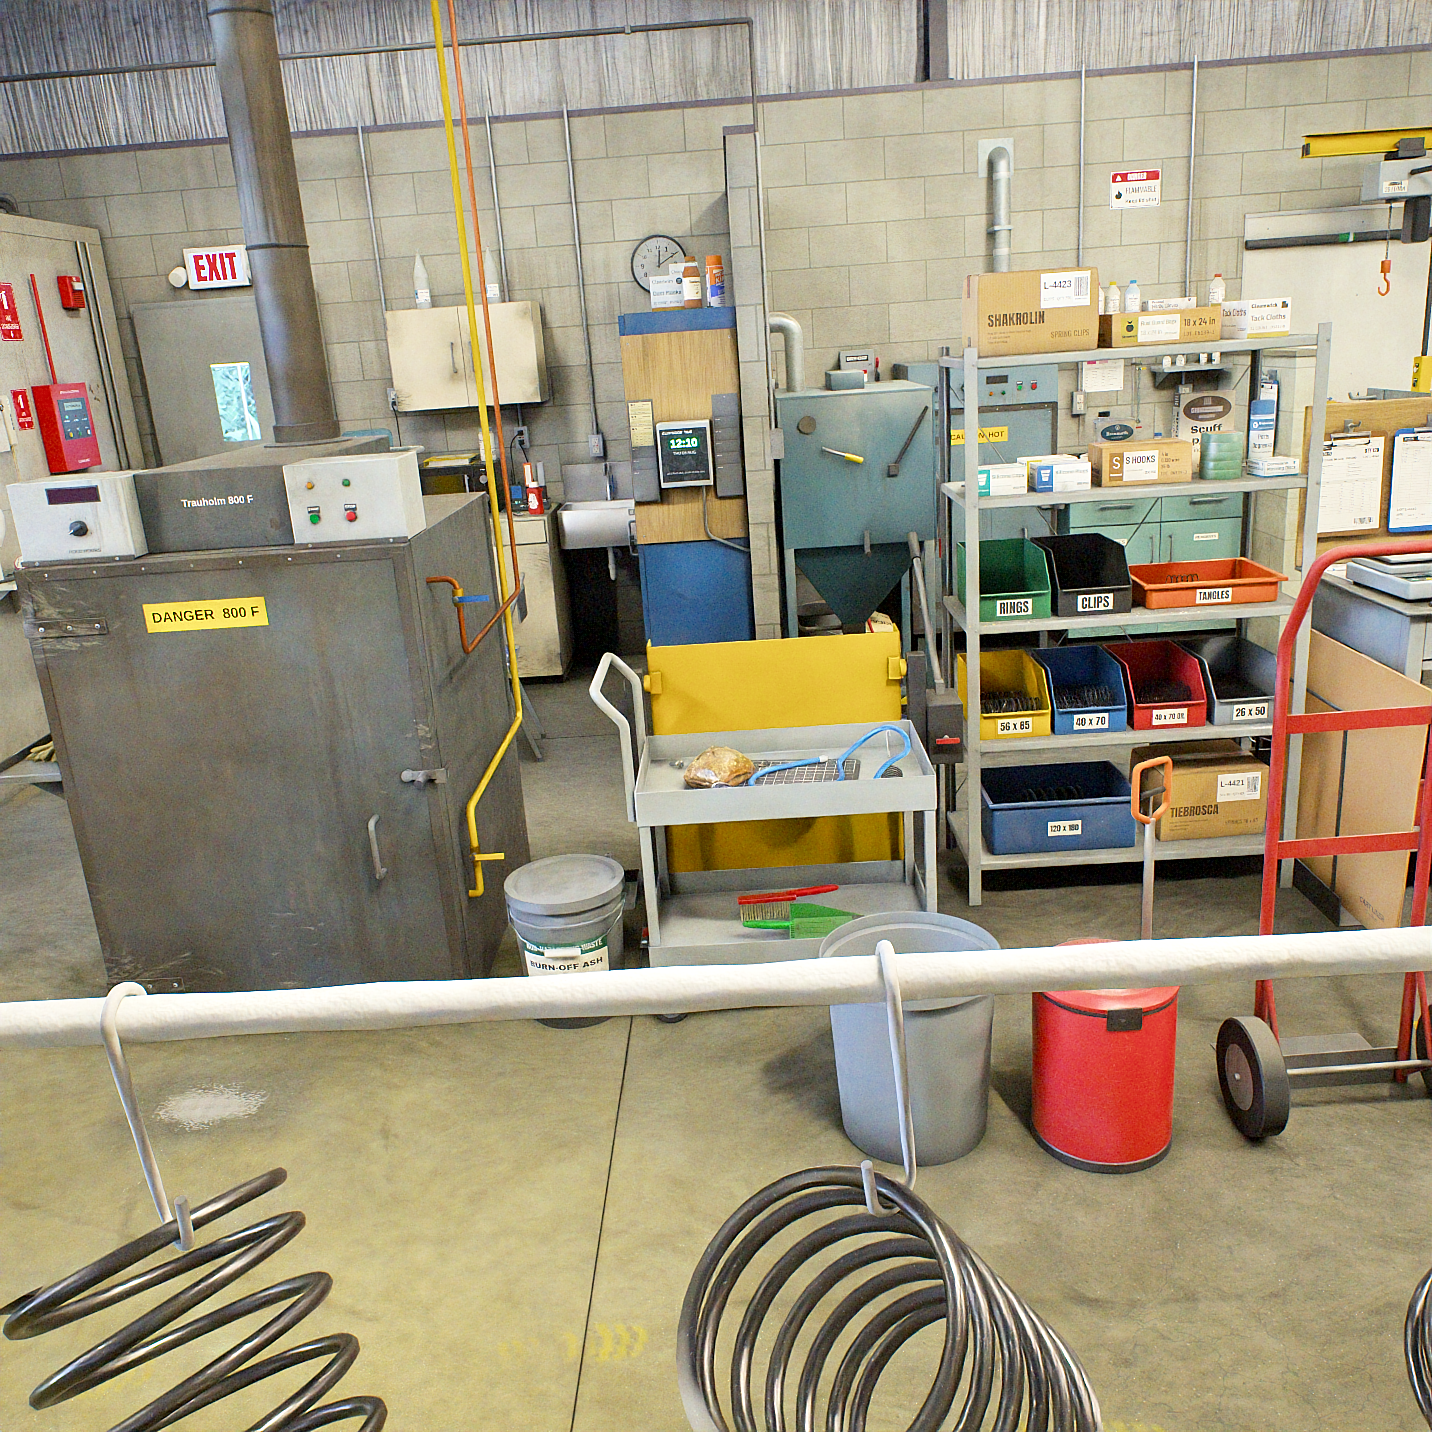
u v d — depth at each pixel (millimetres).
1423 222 6086
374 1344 2304
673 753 3522
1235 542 6382
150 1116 3063
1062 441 6841
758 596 4981
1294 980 3305
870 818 3679
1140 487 3513
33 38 6477
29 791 5574
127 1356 372
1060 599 3615
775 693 3571
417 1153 2848
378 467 3012
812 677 3556
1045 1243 2435
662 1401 2136
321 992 310
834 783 3058
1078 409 6735
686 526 5000
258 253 3564
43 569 3048
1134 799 2735
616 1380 2186
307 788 3203
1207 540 6381
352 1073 3186
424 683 3136
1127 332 3449
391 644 3089
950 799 4215
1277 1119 2594
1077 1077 2581
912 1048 2576
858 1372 2166
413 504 3129
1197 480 3570
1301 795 3934
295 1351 383
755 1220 2555
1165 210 6493
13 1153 2955
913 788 3059
